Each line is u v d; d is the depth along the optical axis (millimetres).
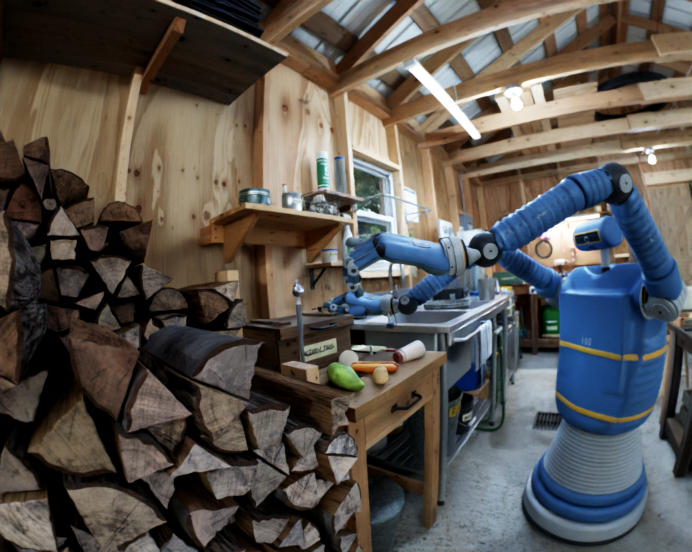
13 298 192
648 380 678
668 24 1405
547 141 2509
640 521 634
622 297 748
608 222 836
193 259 1113
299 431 448
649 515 635
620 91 1562
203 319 701
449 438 1303
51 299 452
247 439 404
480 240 636
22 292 235
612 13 1782
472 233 2902
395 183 2297
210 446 350
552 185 3707
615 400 746
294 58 1472
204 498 327
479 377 2084
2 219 174
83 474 197
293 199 1107
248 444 410
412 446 1381
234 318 764
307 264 1591
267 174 1314
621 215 595
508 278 3651
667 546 440
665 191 2635
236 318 769
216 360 376
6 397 172
